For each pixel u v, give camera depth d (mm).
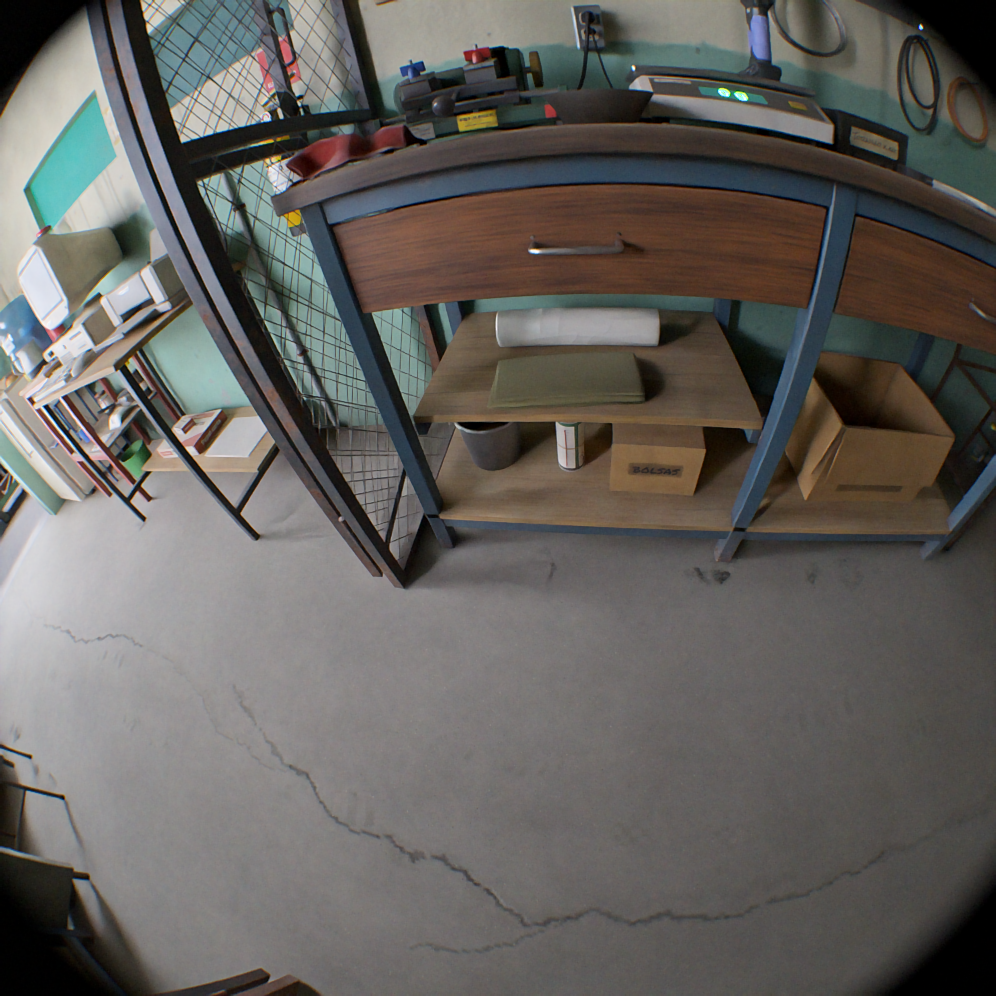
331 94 635
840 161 256
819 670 700
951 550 752
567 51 525
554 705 794
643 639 853
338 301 579
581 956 429
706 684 755
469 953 457
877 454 655
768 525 806
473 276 525
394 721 814
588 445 1054
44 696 869
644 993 342
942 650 602
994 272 245
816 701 659
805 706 660
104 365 703
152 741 788
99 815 600
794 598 827
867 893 327
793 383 532
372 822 664
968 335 342
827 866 415
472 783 707
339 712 839
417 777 726
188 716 843
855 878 366
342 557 1136
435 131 492
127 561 1283
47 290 707
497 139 350
